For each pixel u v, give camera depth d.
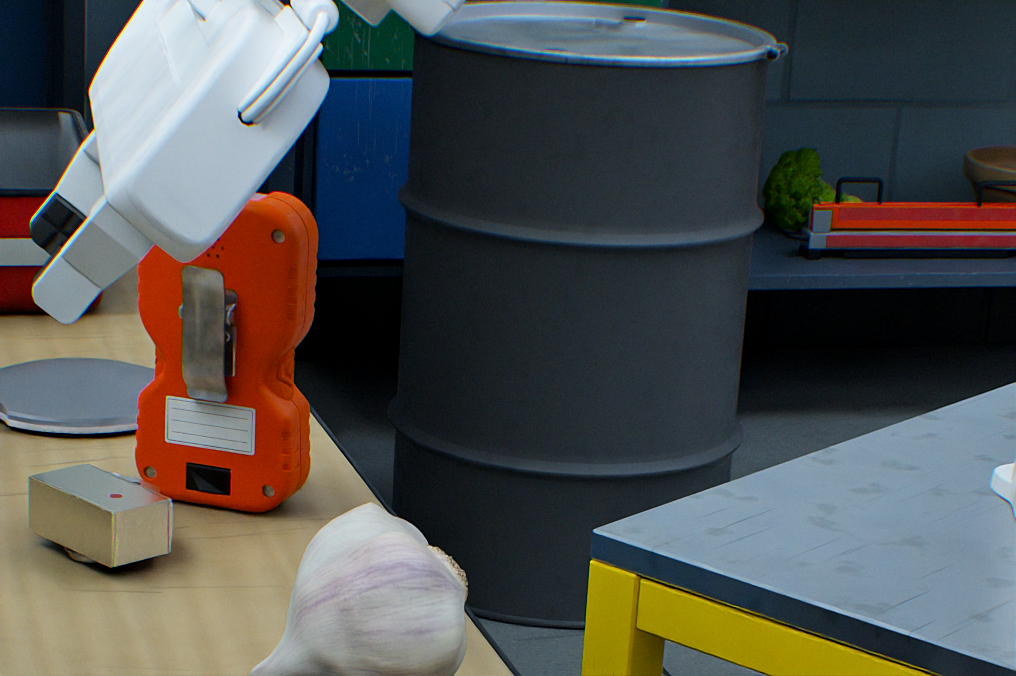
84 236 0.830
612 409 3.248
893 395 4.472
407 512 3.429
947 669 1.142
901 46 4.570
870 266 4.189
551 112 3.118
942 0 4.561
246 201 0.794
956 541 1.273
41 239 0.922
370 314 4.471
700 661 3.264
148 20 0.942
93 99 0.932
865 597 1.191
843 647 1.180
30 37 4.291
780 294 4.676
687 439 3.314
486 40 3.270
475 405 3.281
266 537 1.043
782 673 1.205
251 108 0.781
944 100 4.631
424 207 3.268
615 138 3.124
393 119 3.778
